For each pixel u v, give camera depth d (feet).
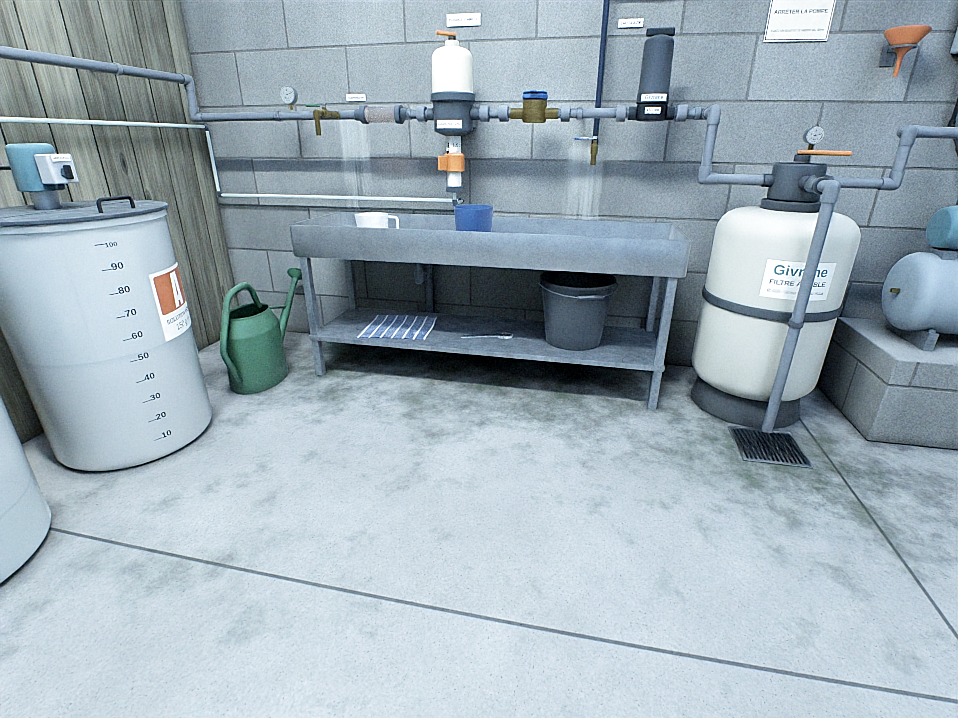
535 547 3.823
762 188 5.916
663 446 5.122
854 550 3.786
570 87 5.926
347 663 2.944
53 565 3.591
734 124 5.717
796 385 5.158
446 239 5.502
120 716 2.634
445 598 3.383
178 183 6.750
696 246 6.336
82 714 2.636
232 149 7.140
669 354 6.977
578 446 5.117
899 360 4.824
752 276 4.900
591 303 5.668
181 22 6.523
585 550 3.795
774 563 3.672
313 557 3.710
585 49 5.736
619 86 5.813
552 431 5.384
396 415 5.681
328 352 7.388
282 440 5.182
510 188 6.541
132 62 5.888
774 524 4.057
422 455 4.952
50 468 4.682
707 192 6.062
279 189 7.233
